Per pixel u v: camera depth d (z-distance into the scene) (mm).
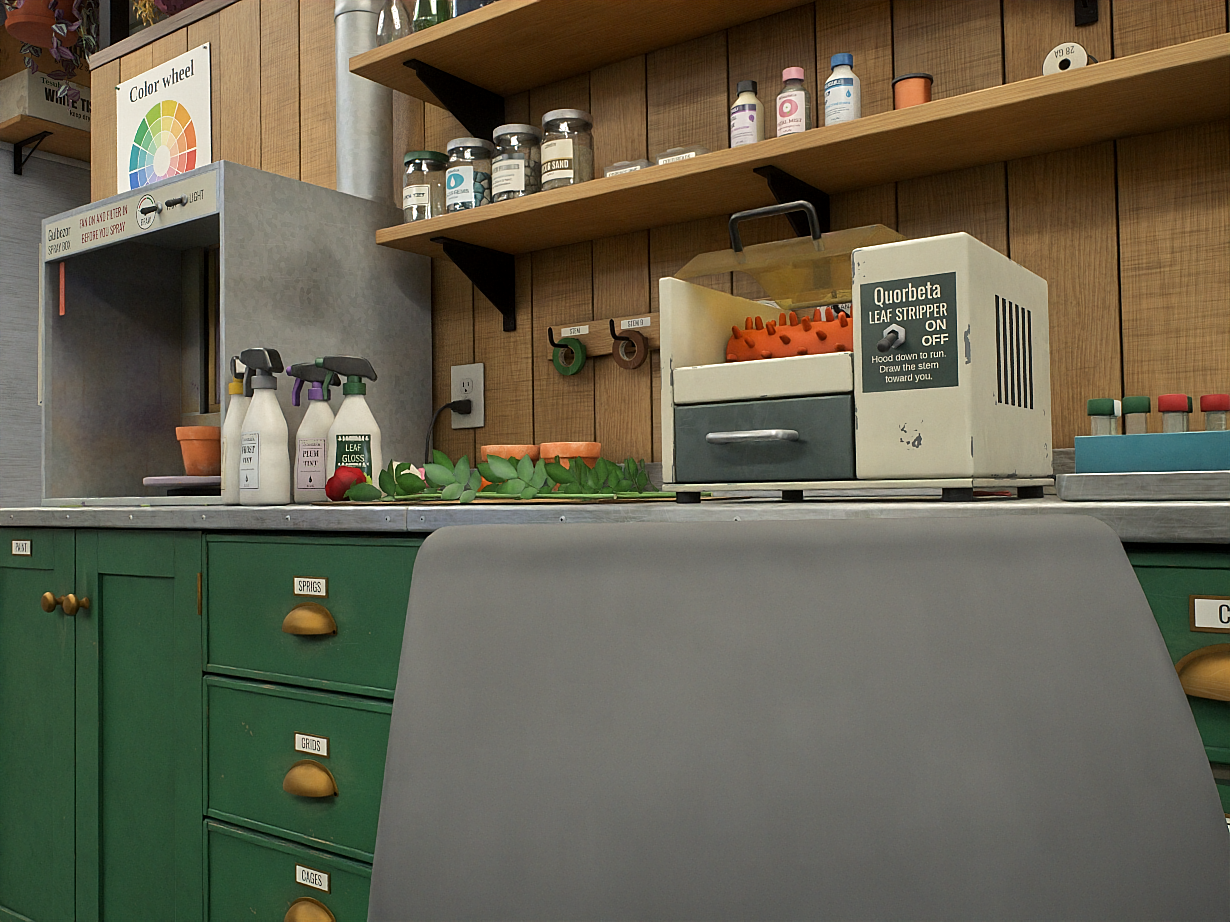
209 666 1497
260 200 1760
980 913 456
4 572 1888
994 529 541
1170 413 842
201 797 1510
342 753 1332
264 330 1759
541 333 1924
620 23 1674
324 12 2300
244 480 1517
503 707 482
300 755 1381
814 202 1572
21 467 3946
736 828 460
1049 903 460
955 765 476
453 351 2053
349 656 1327
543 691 485
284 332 1791
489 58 1801
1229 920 470
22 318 3965
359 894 1310
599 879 452
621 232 1803
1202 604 773
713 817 461
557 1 1595
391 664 1282
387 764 479
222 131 2514
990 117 1267
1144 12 1344
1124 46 1358
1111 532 552
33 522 1759
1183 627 782
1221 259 1290
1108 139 1355
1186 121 1291
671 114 1765
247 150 2455
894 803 468
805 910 451
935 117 1274
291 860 1389
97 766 1677
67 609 1677
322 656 1358
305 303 1828
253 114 2443
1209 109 1251
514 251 1932
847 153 1395
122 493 2161
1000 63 1448
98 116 2848
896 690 490
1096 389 1372
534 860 455
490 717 480
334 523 1309
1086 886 464
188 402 2256
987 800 472
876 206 1550
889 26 1542
